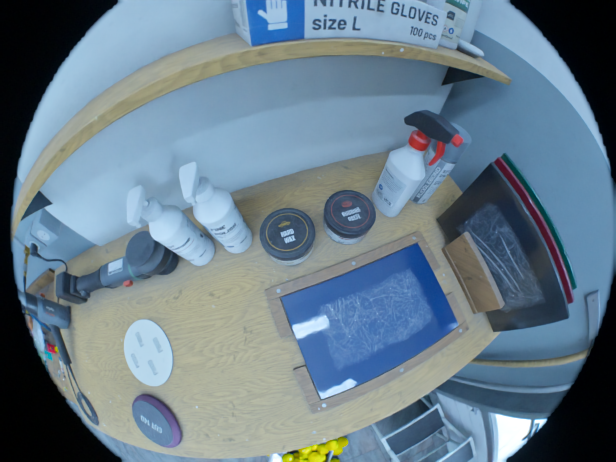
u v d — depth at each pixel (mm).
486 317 332
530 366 272
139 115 213
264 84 270
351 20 125
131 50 124
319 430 247
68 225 266
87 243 378
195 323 328
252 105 296
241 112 299
